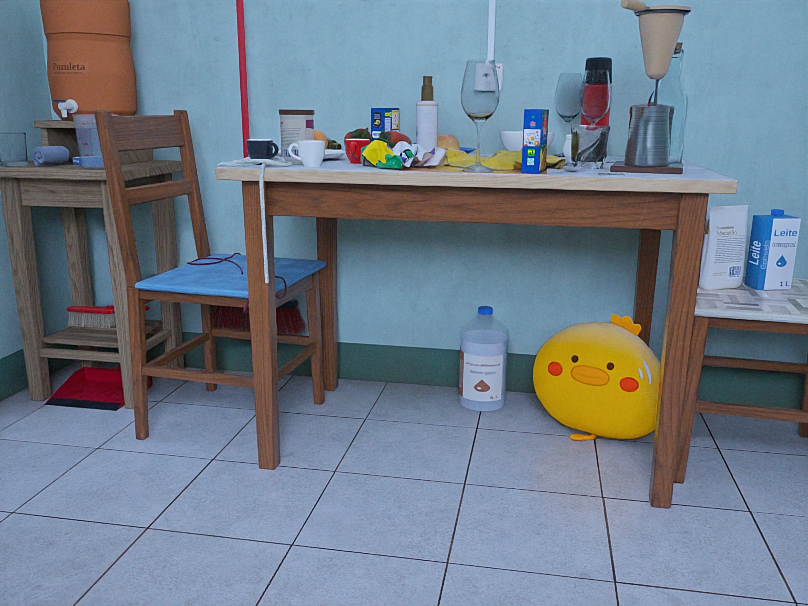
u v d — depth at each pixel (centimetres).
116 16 211.9
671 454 166.5
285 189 168.5
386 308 240.7
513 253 228.6
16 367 234.5
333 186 166.3
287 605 136.2
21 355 236.5
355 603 136.9
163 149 240.6
